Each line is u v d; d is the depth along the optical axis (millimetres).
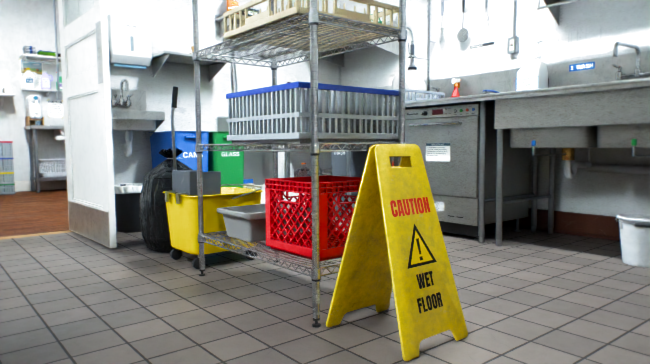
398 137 1918
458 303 1595
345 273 1643
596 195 3251
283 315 1805
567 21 3338
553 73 3396
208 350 1502
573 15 3306
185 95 4095
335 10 1731
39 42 7113
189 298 2017
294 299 1991
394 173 1543
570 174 2983
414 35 4346
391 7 1901
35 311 1878
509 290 2098
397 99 1944
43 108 7183
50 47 7201
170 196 2602
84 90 3189
